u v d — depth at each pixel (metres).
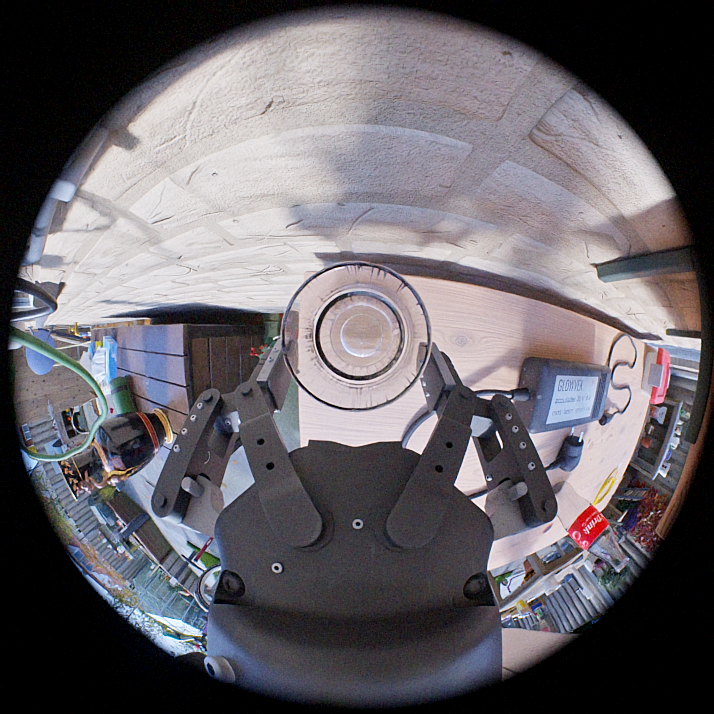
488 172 0.059
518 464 0.051
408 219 0.119
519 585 1.467
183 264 0.185
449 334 0.183
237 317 1.057
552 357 0.180
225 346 0.734
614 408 0.180
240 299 0.506
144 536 1.206
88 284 0.116
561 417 0.143
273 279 0.308
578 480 0.200
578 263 0.101
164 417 0.504
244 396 0.074
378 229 0.139
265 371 0.088
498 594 0.729
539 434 0.191
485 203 0.083
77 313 0.271
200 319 1.069
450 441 0.056
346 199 0.104
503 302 0.177
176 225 0.093
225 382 0.735
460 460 0.051
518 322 0.178
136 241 0.090
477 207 0.091
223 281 0.302
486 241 0.131
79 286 0.097
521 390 0.163
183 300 0.463
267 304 0.661
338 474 0.054
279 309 0.840
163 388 0.499
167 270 0.183
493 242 0.129
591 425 0.187
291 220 0.125
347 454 0.059
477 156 0.051
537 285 0.190
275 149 0.053
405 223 0.125
